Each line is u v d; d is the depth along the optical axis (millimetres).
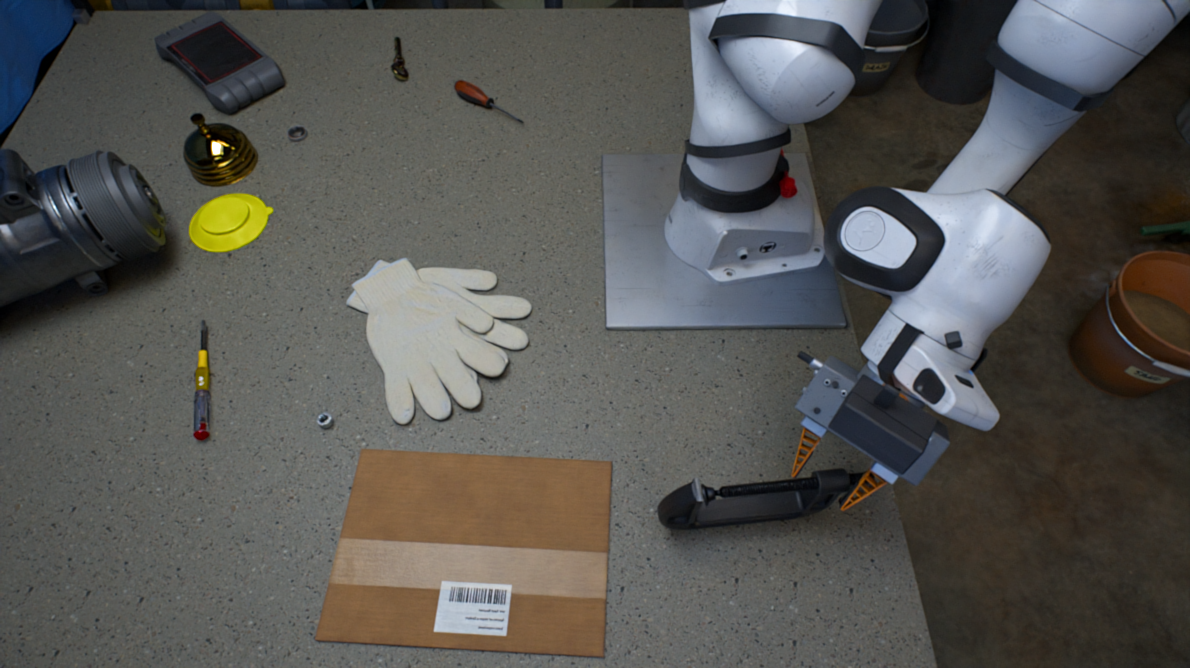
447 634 707
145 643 706
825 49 603
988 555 1488
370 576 737
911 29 2021
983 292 580
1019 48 576
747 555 754
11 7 1123
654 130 1101
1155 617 1424
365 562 745
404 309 897
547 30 1234
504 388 860
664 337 899
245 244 976
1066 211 2001
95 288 926
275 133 1095
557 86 1155
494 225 997
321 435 826
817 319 903
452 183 1040
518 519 770
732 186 824
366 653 702
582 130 1100
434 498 782
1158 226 1875
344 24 1241
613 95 1144
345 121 1110
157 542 759
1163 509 1542
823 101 632
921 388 592
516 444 821
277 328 905
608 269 944
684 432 829
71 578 739
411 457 807
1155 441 1627
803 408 665
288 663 697
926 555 1488
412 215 1007
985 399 593
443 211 1011
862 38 627
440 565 743
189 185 1036
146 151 1073
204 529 767
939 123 2192
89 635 710
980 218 583
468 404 832
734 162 791
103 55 1194
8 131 1262
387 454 809
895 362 609
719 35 661
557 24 1243
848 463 810
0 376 866
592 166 1059
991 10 1950
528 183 1040
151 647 704
